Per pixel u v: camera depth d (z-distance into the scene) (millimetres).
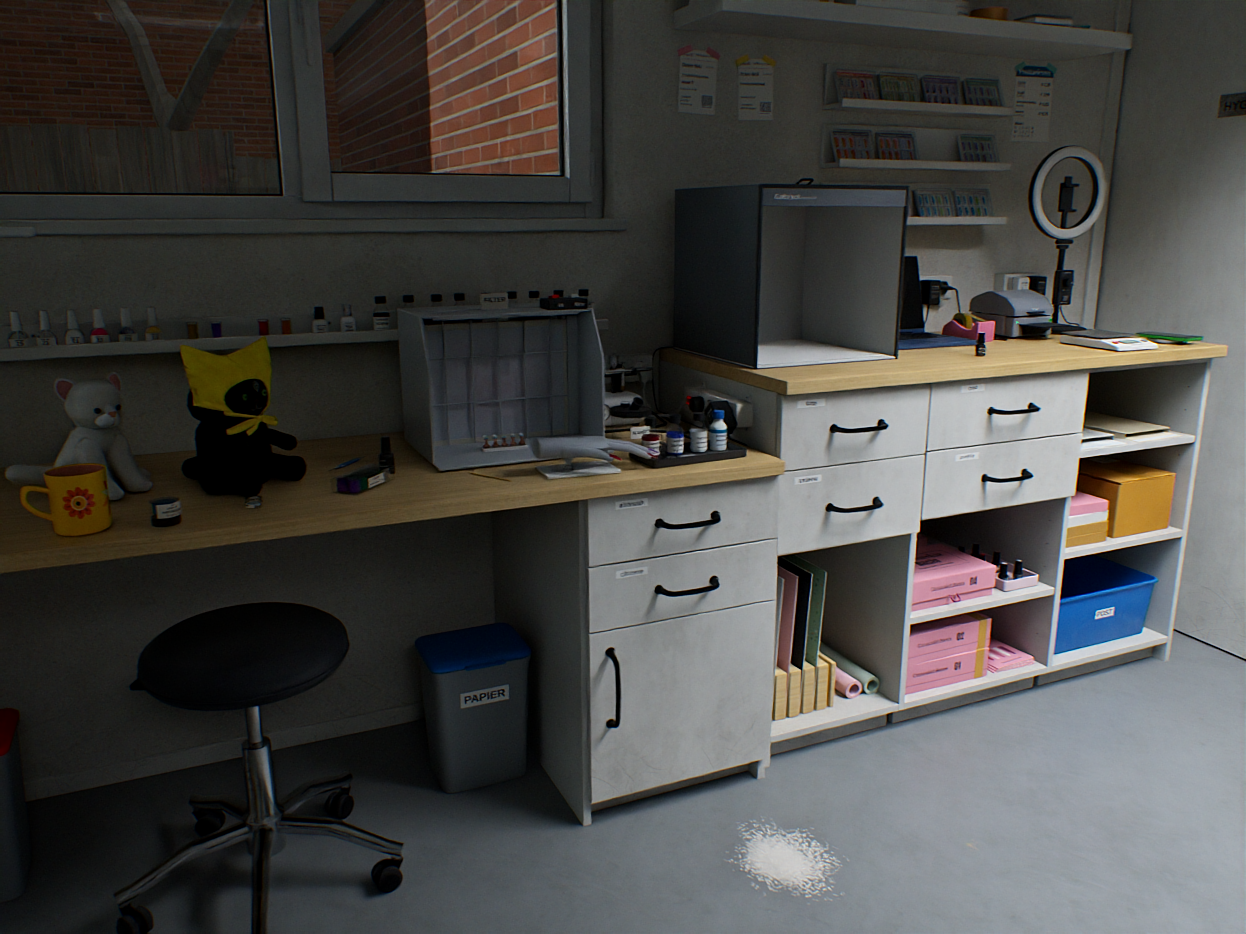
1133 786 2218
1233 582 2852
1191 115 2833
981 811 2126
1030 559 2648
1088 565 3012
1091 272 3146
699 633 2066
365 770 2291
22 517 1663
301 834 2053
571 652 2032
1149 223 2993
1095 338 2547
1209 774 2265
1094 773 2270
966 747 2383
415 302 2292
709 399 2272
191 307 2098
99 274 2013
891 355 2365
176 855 1787
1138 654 2848
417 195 2281
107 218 2053
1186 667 2804
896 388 2183
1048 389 2378
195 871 1937
